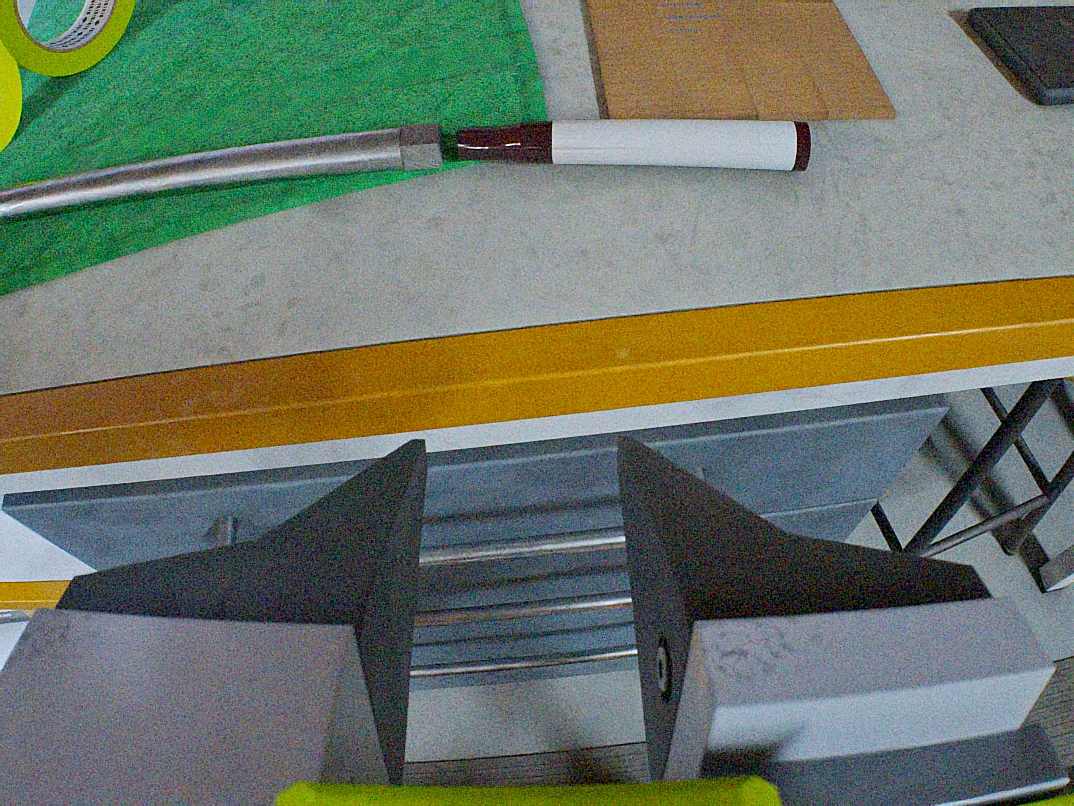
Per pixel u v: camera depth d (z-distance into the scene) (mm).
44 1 431
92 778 57
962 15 351
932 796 66
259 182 297
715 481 455
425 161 295
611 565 576
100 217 306
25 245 302
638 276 271
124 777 57
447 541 501
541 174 301
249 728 63
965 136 302
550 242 282
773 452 428
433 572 554
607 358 255
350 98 330
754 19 343
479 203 295
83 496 411
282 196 301
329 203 301
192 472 386
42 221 309
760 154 280
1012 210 279
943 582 83
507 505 457
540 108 316
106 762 58
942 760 70
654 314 263
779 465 445
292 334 269
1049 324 252
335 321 270
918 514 1141
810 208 284
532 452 409
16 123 346
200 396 258
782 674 69
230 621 74
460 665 698
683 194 291
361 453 383
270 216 300
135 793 56
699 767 72
